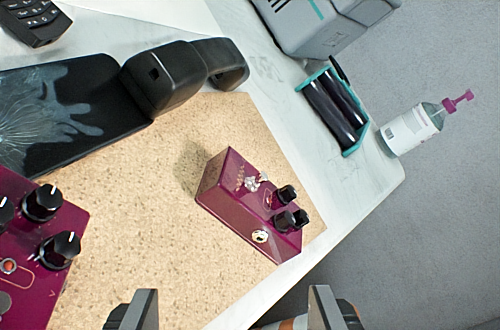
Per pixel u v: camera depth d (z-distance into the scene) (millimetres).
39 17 333
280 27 755
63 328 238
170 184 367
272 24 761
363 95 1180
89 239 280
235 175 390
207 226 374
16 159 261
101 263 277
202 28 582
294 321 1091
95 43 398
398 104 1138
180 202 364
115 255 289
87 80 344
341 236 571
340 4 701
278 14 754
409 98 1124
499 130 1033
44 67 316
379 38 1144
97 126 327
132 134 360
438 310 1143
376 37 1147
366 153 836
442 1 1062
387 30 1132
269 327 1132
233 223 388
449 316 1131
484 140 1050
